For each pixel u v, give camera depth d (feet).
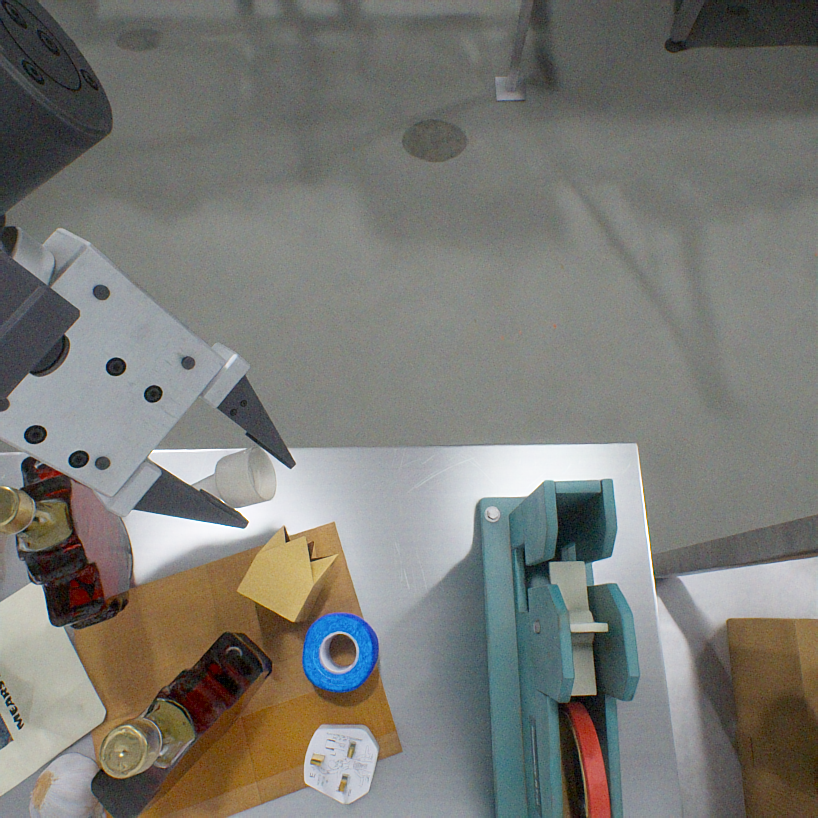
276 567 1.609
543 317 5.256
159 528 1.814
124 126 5.760
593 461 1.881
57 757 1.644
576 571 1.436
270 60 5.988
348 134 5.757
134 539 1.804
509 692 1.662
